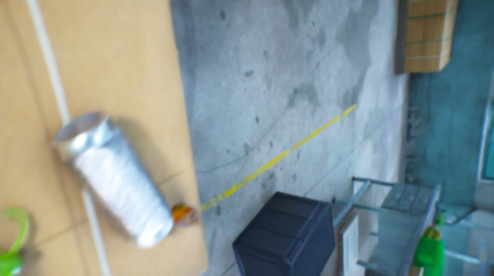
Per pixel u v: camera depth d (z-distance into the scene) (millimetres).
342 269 3222
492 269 3444
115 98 501
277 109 2450
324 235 2290
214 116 1897
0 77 387
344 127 3610
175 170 612
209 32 1794
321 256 2283
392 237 3303
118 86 503
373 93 4306
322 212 2229
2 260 387
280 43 2382
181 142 616
